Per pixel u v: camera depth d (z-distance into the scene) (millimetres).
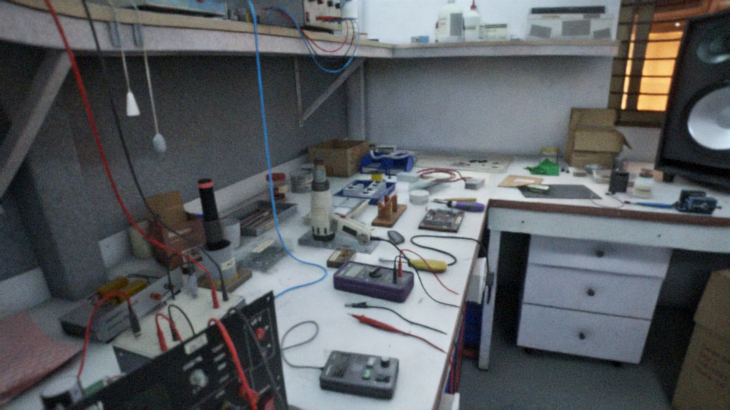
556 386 1703
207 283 917
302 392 624
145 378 340
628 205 1407
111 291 815
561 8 1761
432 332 759
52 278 871
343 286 898
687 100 1531
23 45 749
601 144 1843
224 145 1431
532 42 1729
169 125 1190
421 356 697
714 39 1450
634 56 1951
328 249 1118
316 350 718
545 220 1485
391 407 593
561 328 1741
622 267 1550
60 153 816
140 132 1095
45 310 844
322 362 688
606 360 1838
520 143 2205
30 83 758
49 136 793
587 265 1594
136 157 1092
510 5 1998
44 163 789
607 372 1763
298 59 1845
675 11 1827
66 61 587
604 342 1697
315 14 1205
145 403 342
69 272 857
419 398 608
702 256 2077
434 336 748
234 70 1440
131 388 331
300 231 1248
